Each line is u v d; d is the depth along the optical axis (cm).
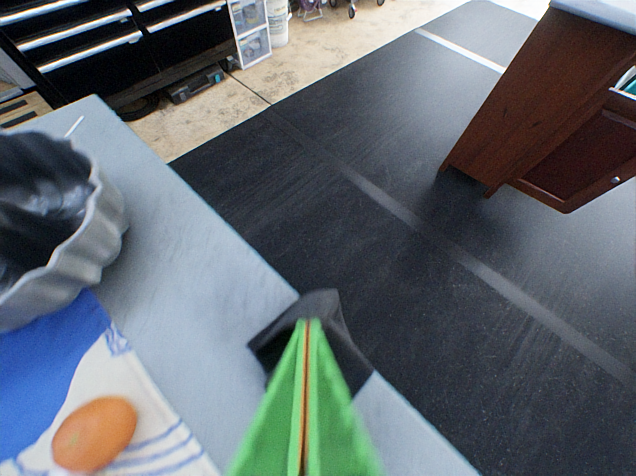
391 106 186.9
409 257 133.6
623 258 137.9
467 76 206.4
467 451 98.3
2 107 146.9
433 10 253.6
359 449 7.4
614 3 76.8
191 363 29.9
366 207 146.7
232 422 27.5
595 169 116.0
